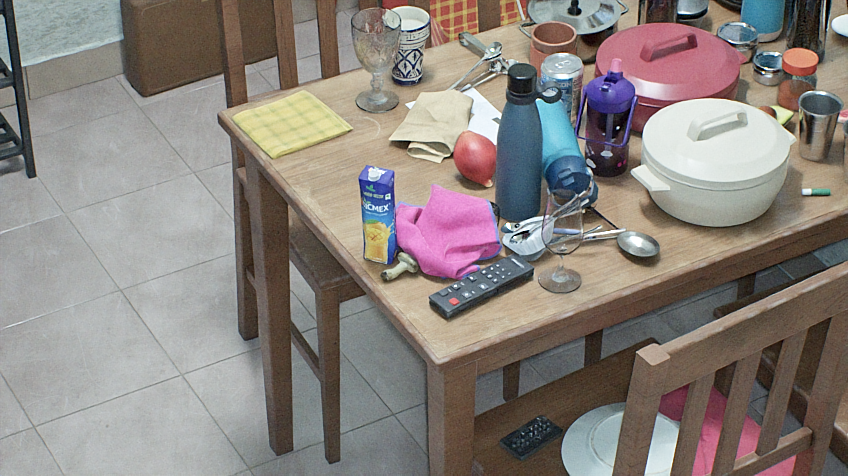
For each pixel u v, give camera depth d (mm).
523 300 3121
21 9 4771
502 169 3226
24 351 4186
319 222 3277
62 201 4591
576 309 3106
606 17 3629
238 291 4151
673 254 3211
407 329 3071
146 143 4769
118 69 4986
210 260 4426
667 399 3393
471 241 3179
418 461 3933
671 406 3377
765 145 3239
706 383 2882
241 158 3912
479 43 3653
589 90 3297
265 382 3862
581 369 3455
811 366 3462
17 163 4706
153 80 4900
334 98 3556
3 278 4373
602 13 3633
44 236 4489
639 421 2820
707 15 3774
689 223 3274
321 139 3446
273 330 3753
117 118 4850
